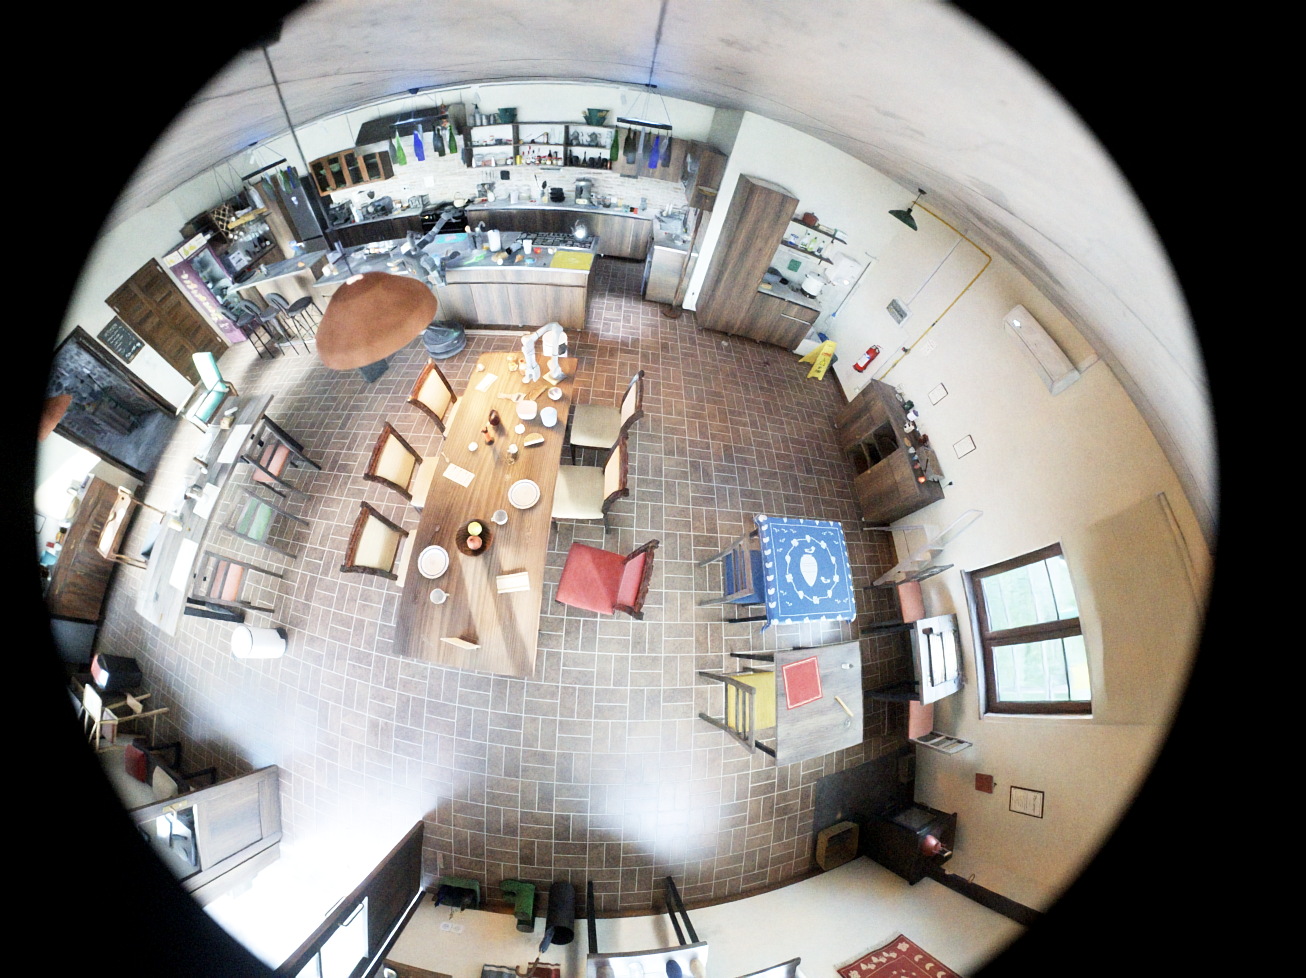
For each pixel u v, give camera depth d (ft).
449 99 7.462
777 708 5.156
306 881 2.773
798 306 11.413
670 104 8.617
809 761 6.609
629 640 7.659
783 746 4.813
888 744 6.858
